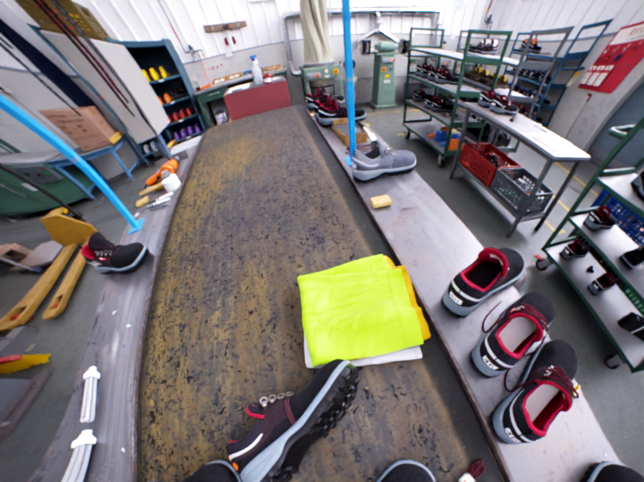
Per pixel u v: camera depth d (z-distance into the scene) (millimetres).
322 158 1054
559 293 1475
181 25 2132
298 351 557
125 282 710
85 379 519
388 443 447
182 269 719
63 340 1427
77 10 1825
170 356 558
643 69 1938
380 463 428
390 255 704
